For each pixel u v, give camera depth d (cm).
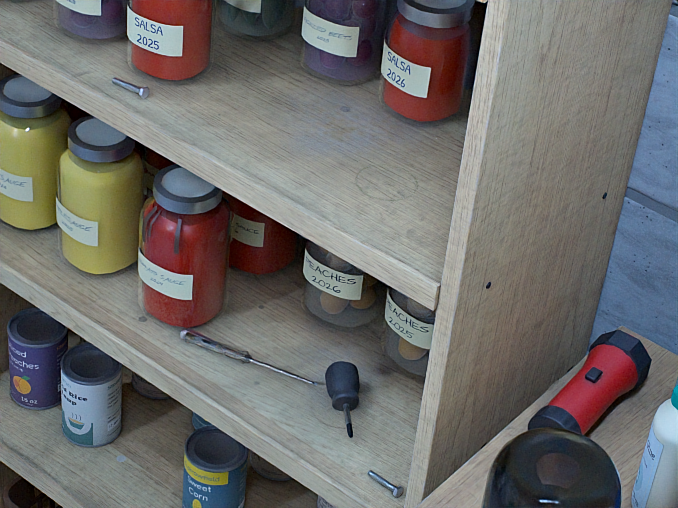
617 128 146.6
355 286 172.8
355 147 152.7
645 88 147.6
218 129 153.0
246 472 189.9
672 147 150.7
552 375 163.5
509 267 141.1
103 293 178.8
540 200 139.8
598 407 146.6
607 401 147.8
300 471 160.0
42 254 183.4
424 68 152.0
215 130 152.8
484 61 121.7
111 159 172.3
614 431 149.3
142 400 209.0
